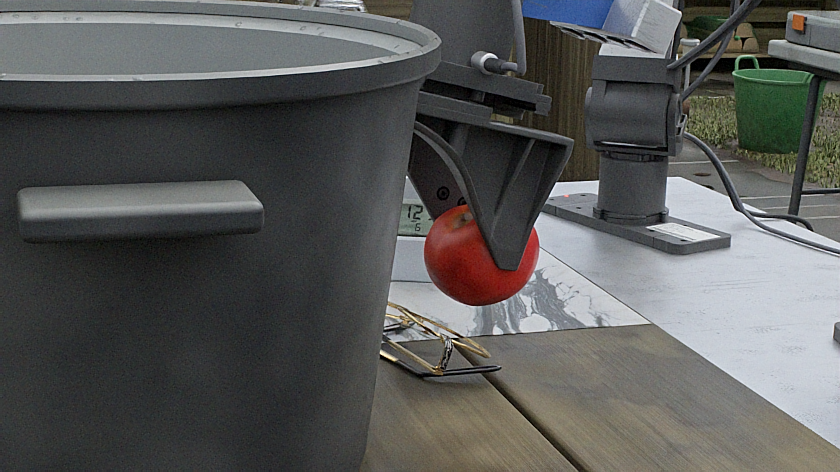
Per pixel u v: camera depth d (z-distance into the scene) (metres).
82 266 0.512
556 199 1.396
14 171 0.497
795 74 5.957
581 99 4.829
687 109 6.568
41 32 0.746
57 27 0.749
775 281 1.172
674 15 0.770
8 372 0.526
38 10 0.751
